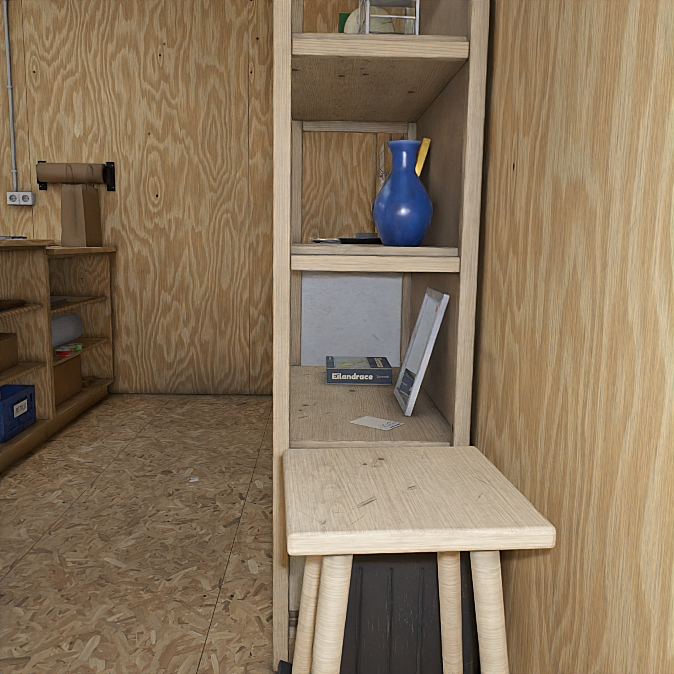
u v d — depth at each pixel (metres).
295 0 2.028
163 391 3.912
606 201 0.742
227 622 1.592
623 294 0.698
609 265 0.733
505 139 1.149
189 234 3.781
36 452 2.827
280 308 1.298
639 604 0.657
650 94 0.646
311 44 1.232
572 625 0.827
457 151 1.466
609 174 0.735
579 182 0.820
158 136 3.698
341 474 0.832
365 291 2.298
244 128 3.701
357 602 1.099
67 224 3.462
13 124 3.672
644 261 0.654
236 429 3.212
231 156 3.722
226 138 3.707
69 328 3.491
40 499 2.321
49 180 3.622
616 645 0.706
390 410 1.628
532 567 0.981
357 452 0.919
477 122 1.253
